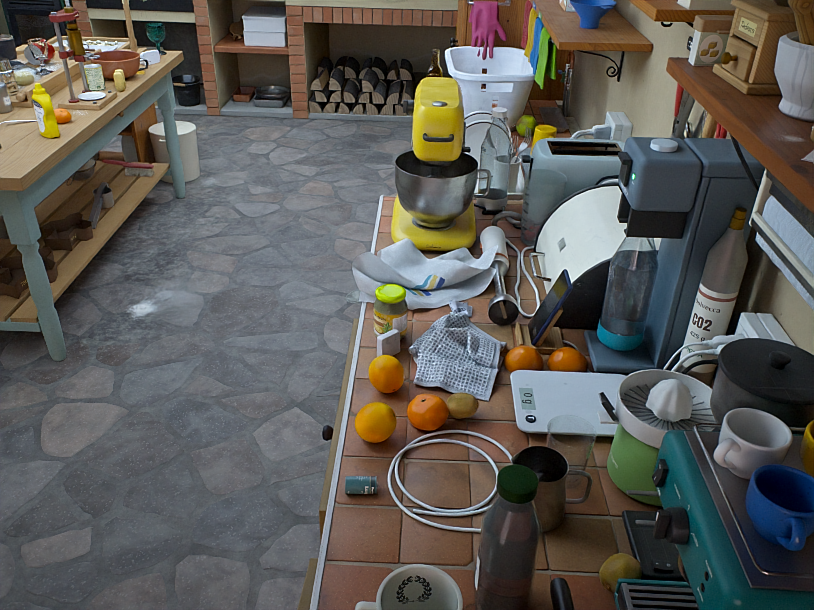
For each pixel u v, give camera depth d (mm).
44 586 2051
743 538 659
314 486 2381
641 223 1247
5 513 2268
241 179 4559
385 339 1399
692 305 1301
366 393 1330
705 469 750
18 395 2745
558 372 1365
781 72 876
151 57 3715
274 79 6129
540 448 1083
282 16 5348
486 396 1325
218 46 5375
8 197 2546
